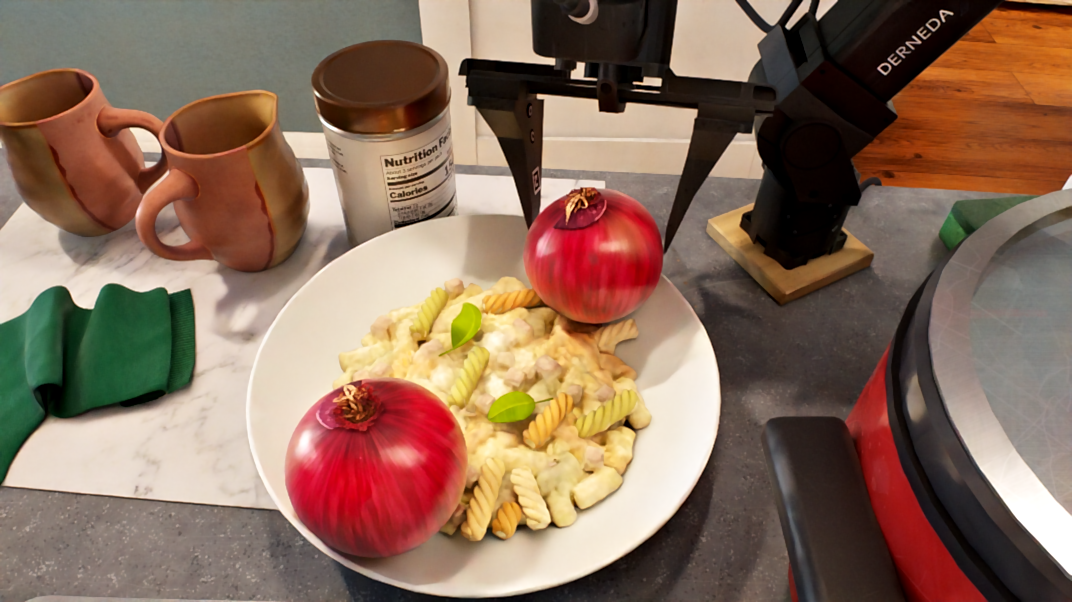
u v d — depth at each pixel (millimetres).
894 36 382
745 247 513
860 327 480
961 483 201
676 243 535
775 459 265
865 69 397
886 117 411
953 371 219
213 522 383
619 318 414
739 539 379
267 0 1696
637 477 373
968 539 203
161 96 1907
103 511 386
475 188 575
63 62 1847
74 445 412
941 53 386
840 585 230
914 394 226
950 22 372
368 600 356
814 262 503
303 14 1717
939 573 216
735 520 386
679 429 384
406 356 415
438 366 410
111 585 358
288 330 417
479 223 478
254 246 473
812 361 460
